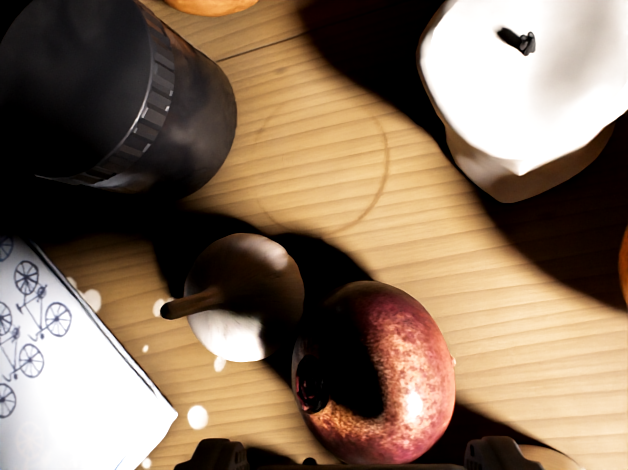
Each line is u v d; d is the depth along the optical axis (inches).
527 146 7.48
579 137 7.23
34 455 12.02
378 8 11.22
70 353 11.90
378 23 11.19
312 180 11.28
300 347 8.90
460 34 7.82
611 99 6.91
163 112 9.53
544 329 9.61
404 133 10.77
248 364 11.30
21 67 9.99
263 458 10.99
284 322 10.03
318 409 8.23
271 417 11.03
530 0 7.65
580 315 9.45
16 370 12.50
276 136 11.65
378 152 10.90
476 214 10.18
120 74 9.26
